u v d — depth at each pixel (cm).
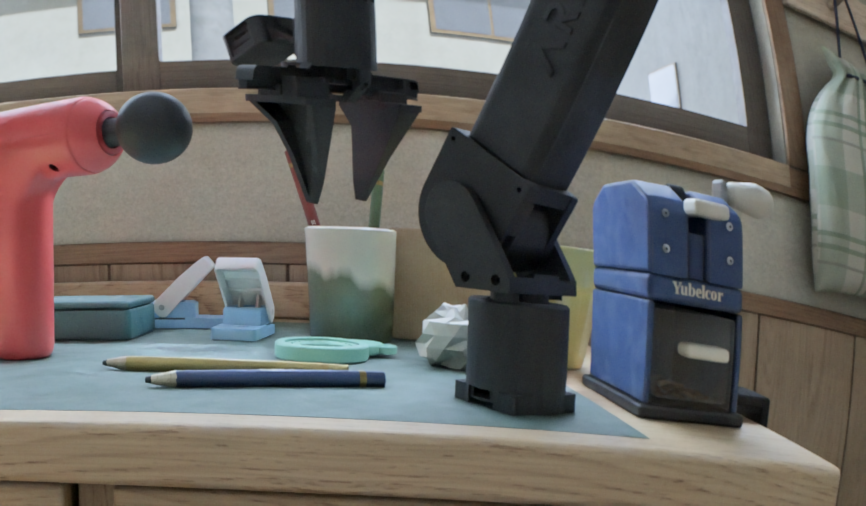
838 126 53.3
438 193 37.9
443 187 37.4
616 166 73.3
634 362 39.0
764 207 34.7
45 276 57.9
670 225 34.4
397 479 35.2
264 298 69.3
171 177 88.1
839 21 50.6
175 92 83.8
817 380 71.2
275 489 36.9
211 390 45.0
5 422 39.3
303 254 86.7
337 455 35.6
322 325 66.9
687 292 35.3
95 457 38.5
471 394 41.1
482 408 39.8
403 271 67.7
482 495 34.4
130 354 60.5
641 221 35.8
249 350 61.5
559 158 33.6
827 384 70.8
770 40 58.6
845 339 67.9
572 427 35.6
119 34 89.8
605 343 43.9
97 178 90.2
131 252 91.4
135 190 89.6
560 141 32.6
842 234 58.0
